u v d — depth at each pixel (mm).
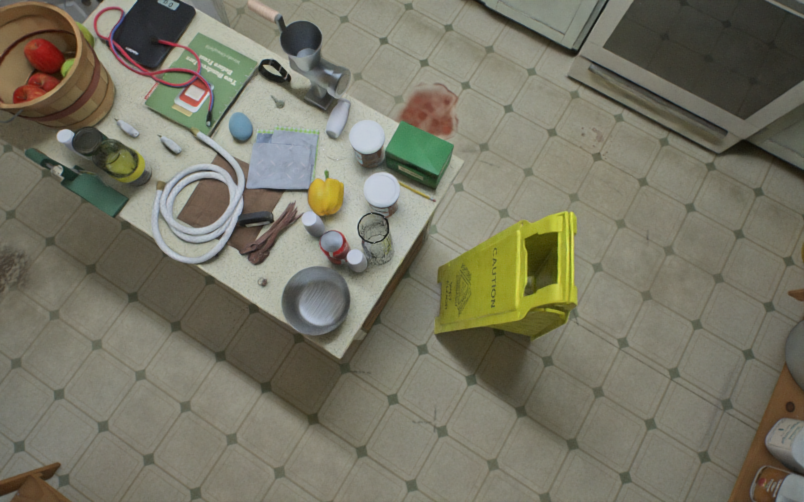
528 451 1682
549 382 1739
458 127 1984
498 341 1774
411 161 1034
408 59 2061
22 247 1854
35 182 1919
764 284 1829
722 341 1777
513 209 1898
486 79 2039
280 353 1761
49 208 1893
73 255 1847
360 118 1169
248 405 1716
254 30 2093
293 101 1179
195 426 1699
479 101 2013
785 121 1686
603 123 1991
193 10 1221
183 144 1150
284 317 1051
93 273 1830
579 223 1885
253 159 1135
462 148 1961
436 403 1720
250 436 1691
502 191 1917
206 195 1116
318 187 1037
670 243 1867
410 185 1127
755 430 1702
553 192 1916
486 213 1894
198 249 1088
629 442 1691
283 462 1671
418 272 1836
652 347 1771
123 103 1176
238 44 1218
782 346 1773
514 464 1672
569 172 1937
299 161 1131
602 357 1761
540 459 1676
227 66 1176
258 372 1744
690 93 1709
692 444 1690
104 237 1865
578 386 1736
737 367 1754
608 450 1684
